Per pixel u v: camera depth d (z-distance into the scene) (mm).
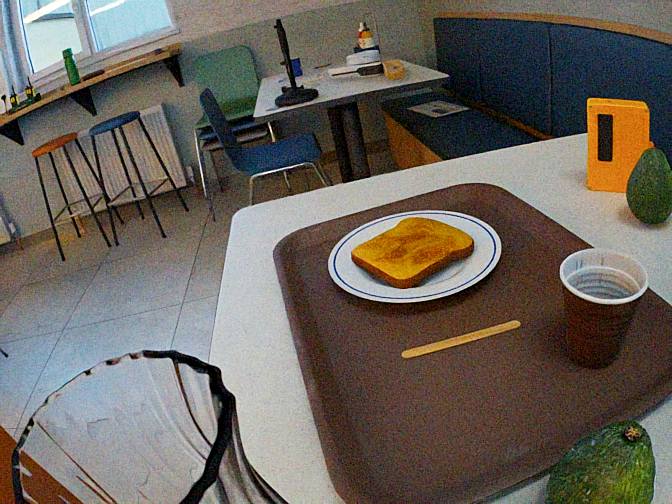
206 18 2664
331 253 523
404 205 612
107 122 2453
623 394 286
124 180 3000
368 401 347
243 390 389
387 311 442
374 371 374
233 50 2747
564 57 1308
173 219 2918
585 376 313
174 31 2654
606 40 1061
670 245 427
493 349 365
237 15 2684
